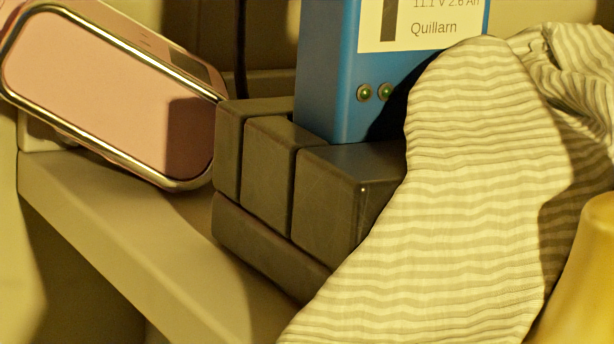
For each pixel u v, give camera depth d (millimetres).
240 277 509
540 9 764
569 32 568
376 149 475
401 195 442
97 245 558
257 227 502
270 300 490
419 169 445
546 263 458
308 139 481
